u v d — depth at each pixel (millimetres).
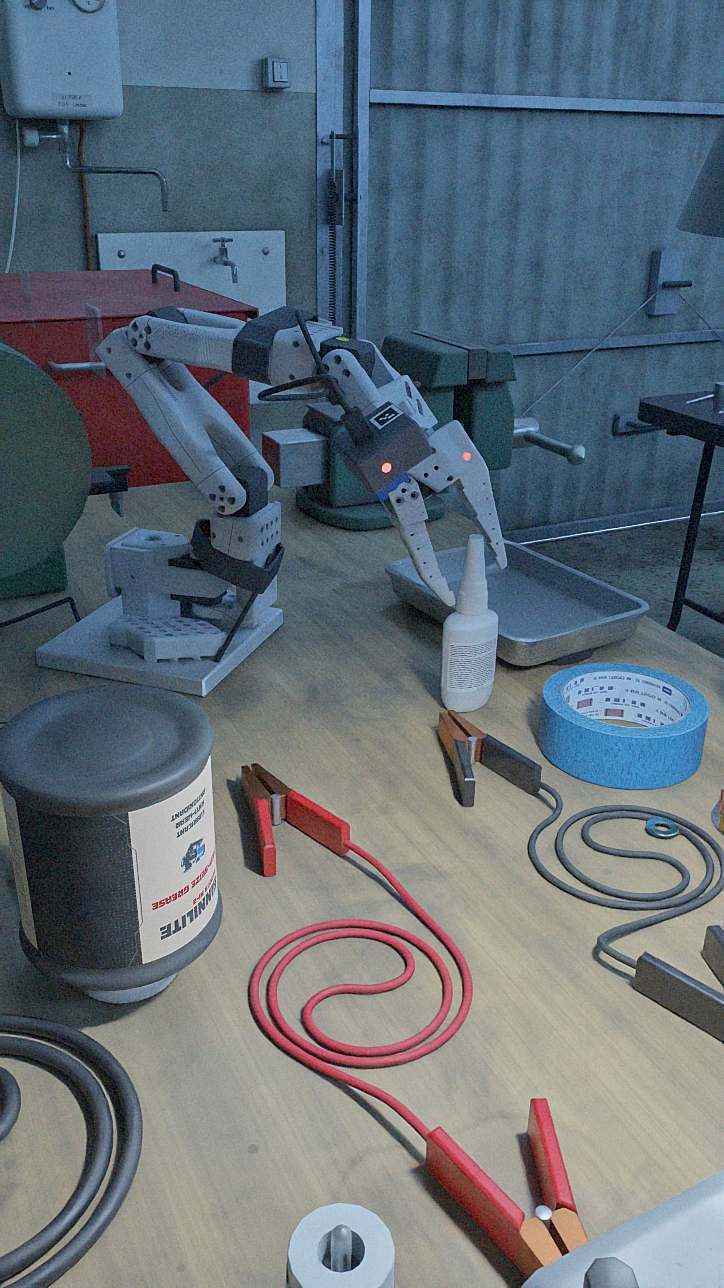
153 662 769
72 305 1243
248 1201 393
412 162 3075
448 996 484
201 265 2898
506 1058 457
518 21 3056
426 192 3115
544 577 917
